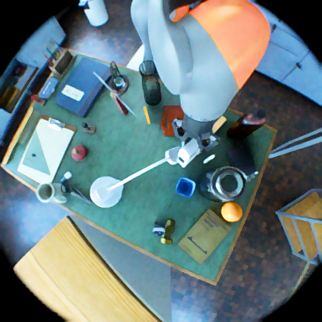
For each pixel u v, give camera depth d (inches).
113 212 26.72
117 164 27.93
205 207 26.44
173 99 29.46
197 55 7.56
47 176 27.77
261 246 56.26
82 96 29.16
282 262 54.92
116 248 35.07
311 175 59.54
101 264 28.27
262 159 27.35
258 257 55.67
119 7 75.44
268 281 54.03
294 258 54.89
